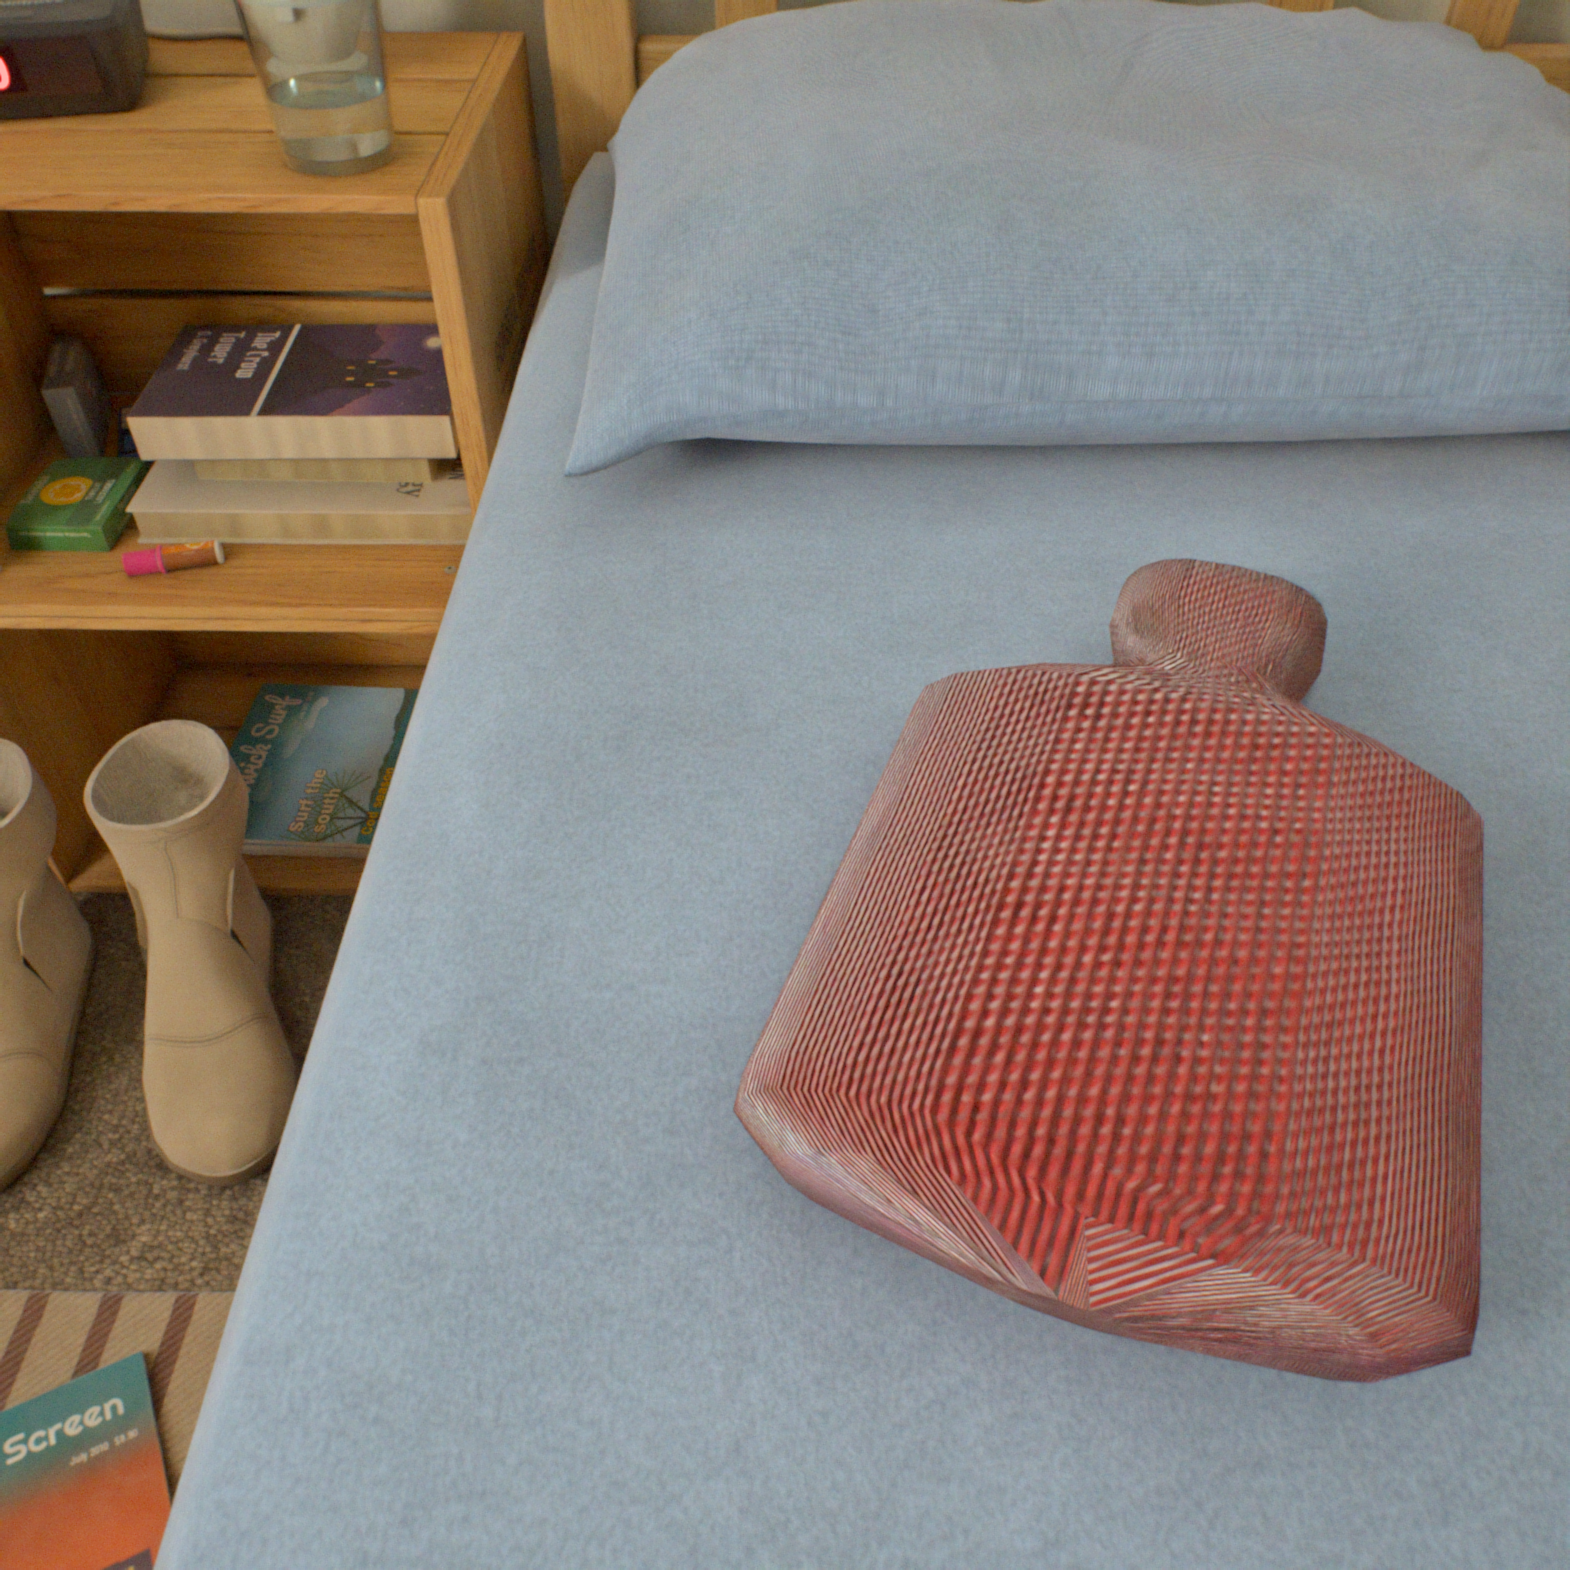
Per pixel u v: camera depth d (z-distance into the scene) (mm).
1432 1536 340
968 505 672
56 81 833
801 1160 373
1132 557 641
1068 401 638
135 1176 995
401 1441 355
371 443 1001
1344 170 644
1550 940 477
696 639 594
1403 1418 360
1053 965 394
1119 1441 355
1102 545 648
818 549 644
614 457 640
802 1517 342
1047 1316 379
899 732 553
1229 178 639
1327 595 621
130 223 1078
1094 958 395
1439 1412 361
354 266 1100
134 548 1023
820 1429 357
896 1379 367
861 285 614
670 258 639
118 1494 829
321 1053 452
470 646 590
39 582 992
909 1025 381
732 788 529
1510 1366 370
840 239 615
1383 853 429
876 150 644
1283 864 422
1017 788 446
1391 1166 353
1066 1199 344
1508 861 503
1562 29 1012
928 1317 379
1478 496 682
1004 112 666
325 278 1108
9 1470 838
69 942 1090
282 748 1278
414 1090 430
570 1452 354
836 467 696
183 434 992
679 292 628
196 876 1022
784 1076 380
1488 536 657
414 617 976
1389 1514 343
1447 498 681
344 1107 426
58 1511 822
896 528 657
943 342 619
